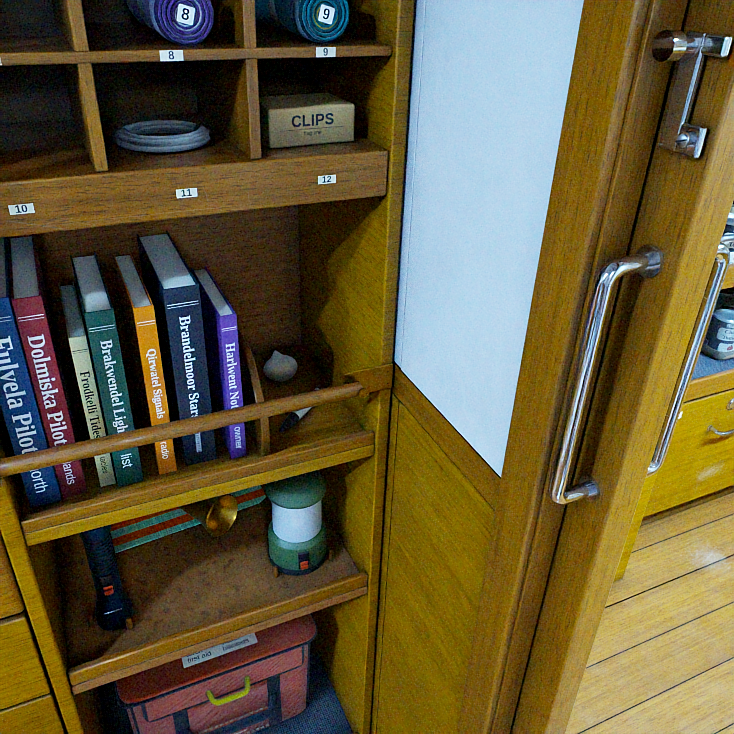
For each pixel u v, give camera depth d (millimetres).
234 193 691
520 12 539
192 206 679
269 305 1110
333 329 1009
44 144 709
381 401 905
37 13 745
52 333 794
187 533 1174
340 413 1003
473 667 821
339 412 1005
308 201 728
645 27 435
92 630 1004
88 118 608
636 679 1569
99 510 808
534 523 655
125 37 666
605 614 1720
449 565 851
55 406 770
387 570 1063
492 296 651
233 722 1245
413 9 673
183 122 754
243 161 681
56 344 852
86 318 731
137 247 975
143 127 746
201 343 812
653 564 1867
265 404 808
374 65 733
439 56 655
